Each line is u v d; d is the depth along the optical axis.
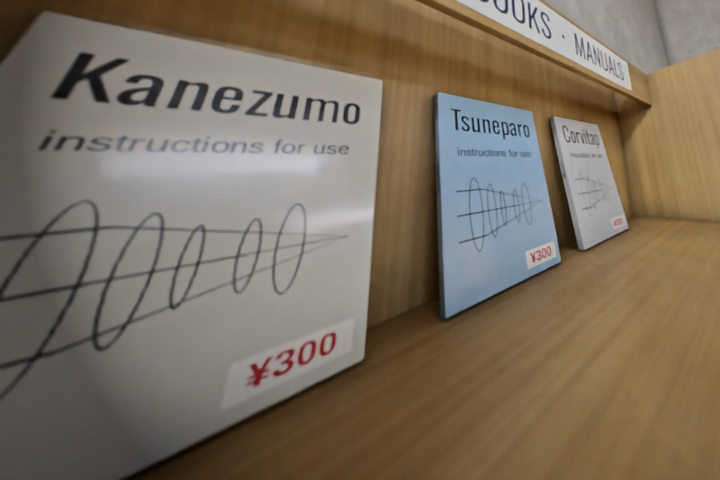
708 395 0.108
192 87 0.138
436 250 0.229
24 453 0.081
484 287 0.209
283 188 0.148
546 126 0.391
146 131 0.122
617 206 0.423
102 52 0.122
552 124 0.393
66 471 0.084
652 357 0.132
